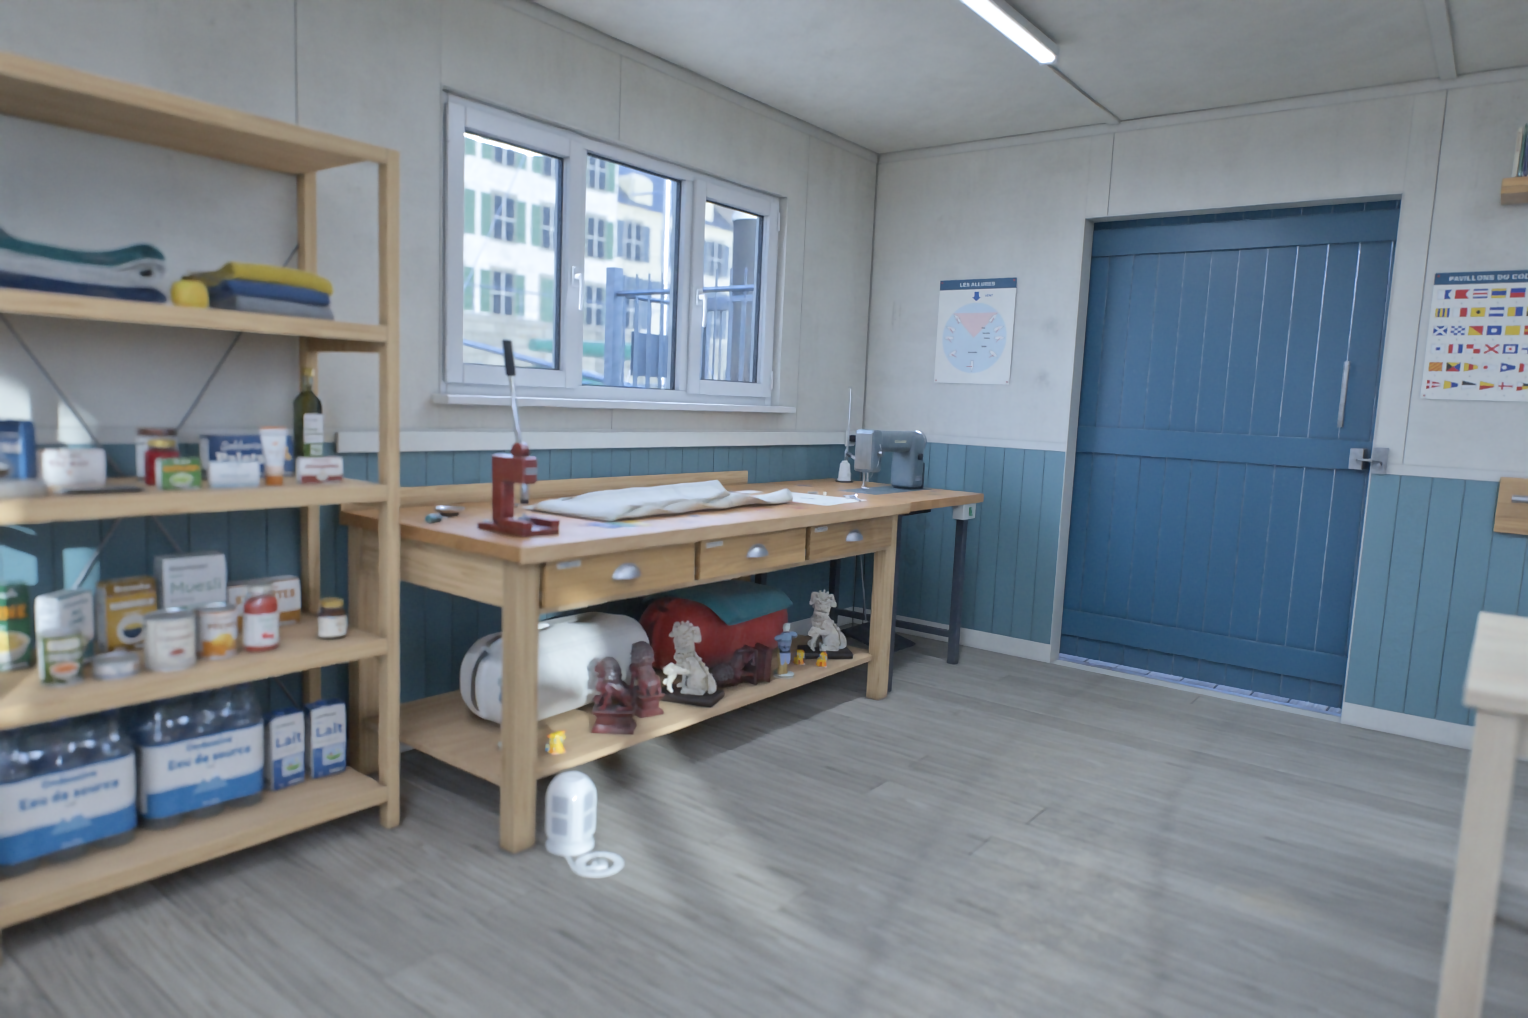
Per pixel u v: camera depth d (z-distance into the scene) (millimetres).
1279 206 3919
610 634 3095
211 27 2454
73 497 1957
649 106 3668
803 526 3253
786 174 4372
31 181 2195
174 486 2145
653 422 3864
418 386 3022
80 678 2045
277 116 2603
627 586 2655
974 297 4673
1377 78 3553
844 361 4907
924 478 4904
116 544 2404
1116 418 4458
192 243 2472
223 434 2461
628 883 2342
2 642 2086
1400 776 3290
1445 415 3572
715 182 4063
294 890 2242
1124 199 4222
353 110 2766
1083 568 4601
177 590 2347
